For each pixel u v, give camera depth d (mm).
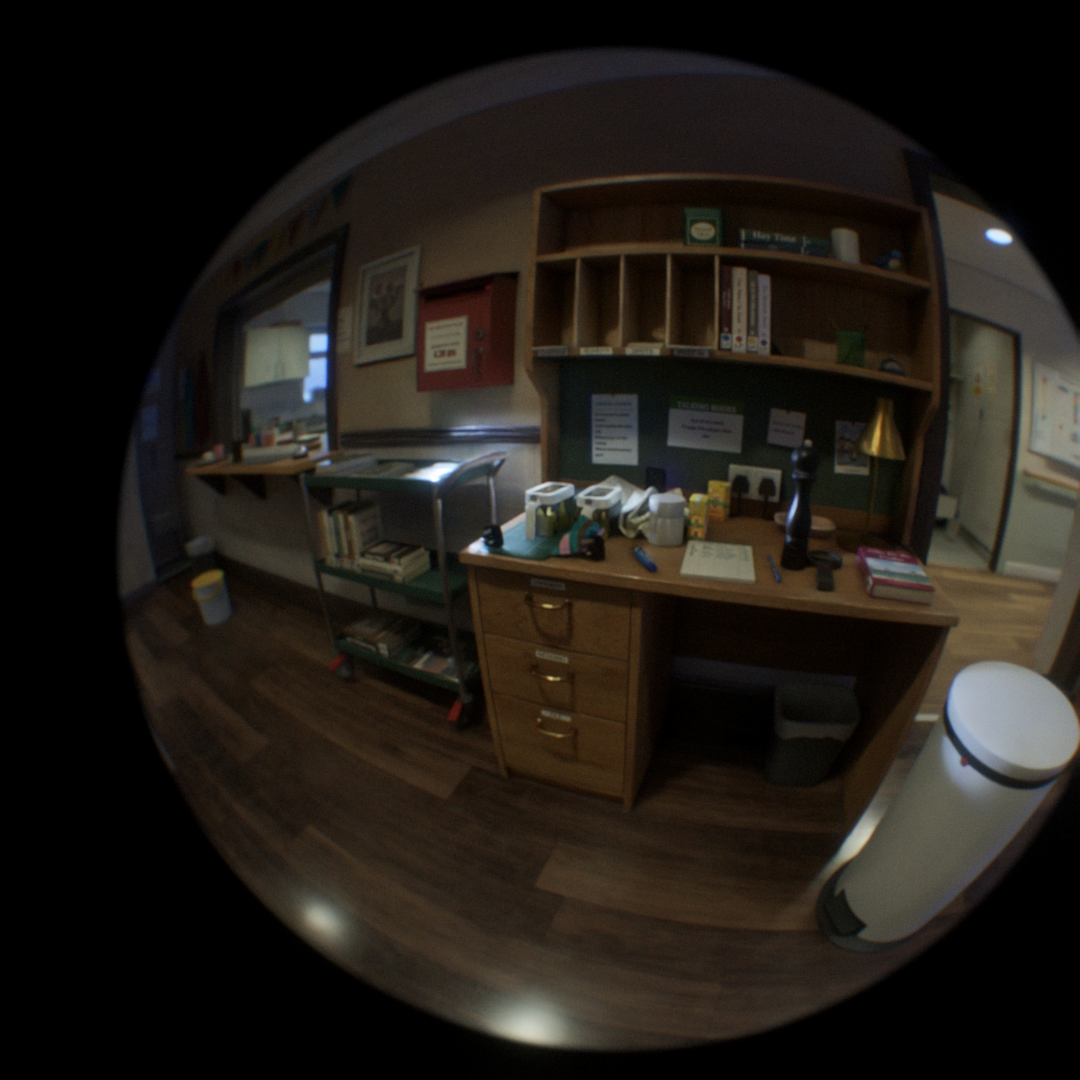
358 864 866
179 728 1060
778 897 869
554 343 1280
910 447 1095
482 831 1086
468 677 1537
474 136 1123
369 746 1337
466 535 1691
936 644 803
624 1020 539
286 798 1001
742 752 1436
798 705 1331
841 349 1103
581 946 754
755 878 943
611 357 1244
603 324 1270
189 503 2546
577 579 961
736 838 1088
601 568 959
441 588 1424
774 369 1179
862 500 1223
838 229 876
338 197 1303
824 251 878
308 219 1410
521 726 1194
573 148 1087
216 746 1078
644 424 1338
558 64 848
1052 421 2306
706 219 952
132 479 1748
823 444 1208
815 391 1165
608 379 1320
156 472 2268
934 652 807
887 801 1126
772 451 1259
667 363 1258
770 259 927
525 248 1269
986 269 2064
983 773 479
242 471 1630
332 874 799
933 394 903
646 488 1344
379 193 1292
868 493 1211
